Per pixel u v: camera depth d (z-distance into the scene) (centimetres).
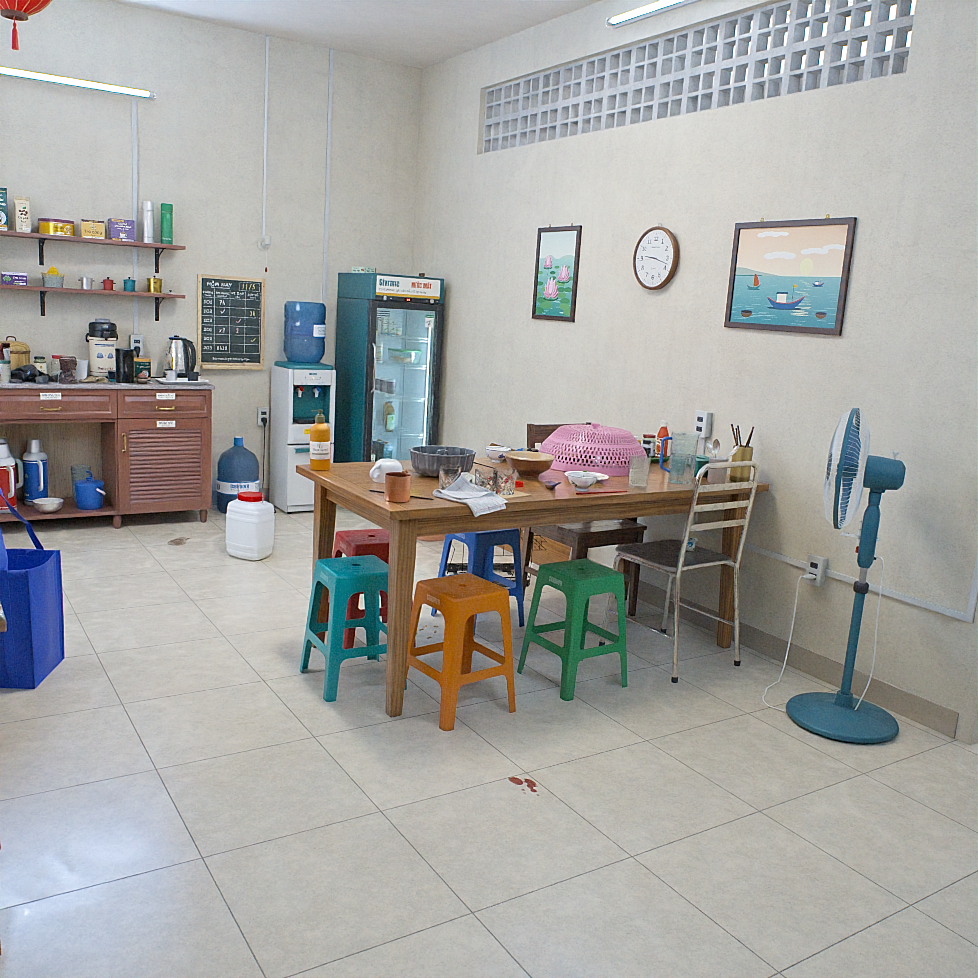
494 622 419.1
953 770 303.4
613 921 216.7
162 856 229.9
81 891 214.2
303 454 593.1
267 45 568.7
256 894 217.8
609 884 230.9
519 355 547.3
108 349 535.7
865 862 247.3
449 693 307.7
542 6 482.1
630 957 204.7
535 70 518.3
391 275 583.6
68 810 247.0
